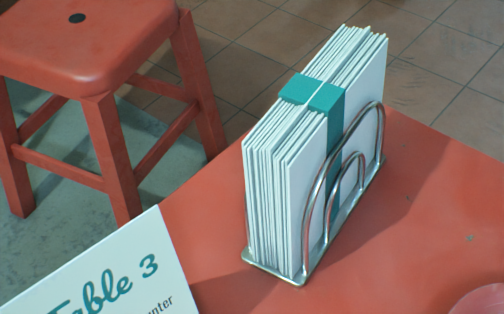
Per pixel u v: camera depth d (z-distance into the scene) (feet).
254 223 1.557
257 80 5.859
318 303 1.590
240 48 6.188
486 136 5.246
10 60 3.825
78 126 5.570
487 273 1.623
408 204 1.783
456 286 1.603
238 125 5.478
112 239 1.239
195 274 1.665
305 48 6.138
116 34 3.903
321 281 1.632
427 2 6.541
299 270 1.642
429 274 1.630
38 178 5.184
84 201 4.998
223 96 5.736
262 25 6.419
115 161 3.936
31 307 1.177
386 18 6.393
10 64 3.835
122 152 3.976
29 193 4.836
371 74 1.608
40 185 5.133
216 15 6.574
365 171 1.854
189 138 5.403
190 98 4.704
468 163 1.873
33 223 4.877
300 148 1.391
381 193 1.814
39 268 4.599
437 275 1.627
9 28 4.000
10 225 4.875
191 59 4.399
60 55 3.789
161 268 1.337
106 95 3.718
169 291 1.371
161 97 5.769
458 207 1.767
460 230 1.716
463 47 6.028
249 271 1.663
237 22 6.475
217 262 1.686
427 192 1.808
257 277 1.650
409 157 1.900
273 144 1.370
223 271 1.667
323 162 1.524
